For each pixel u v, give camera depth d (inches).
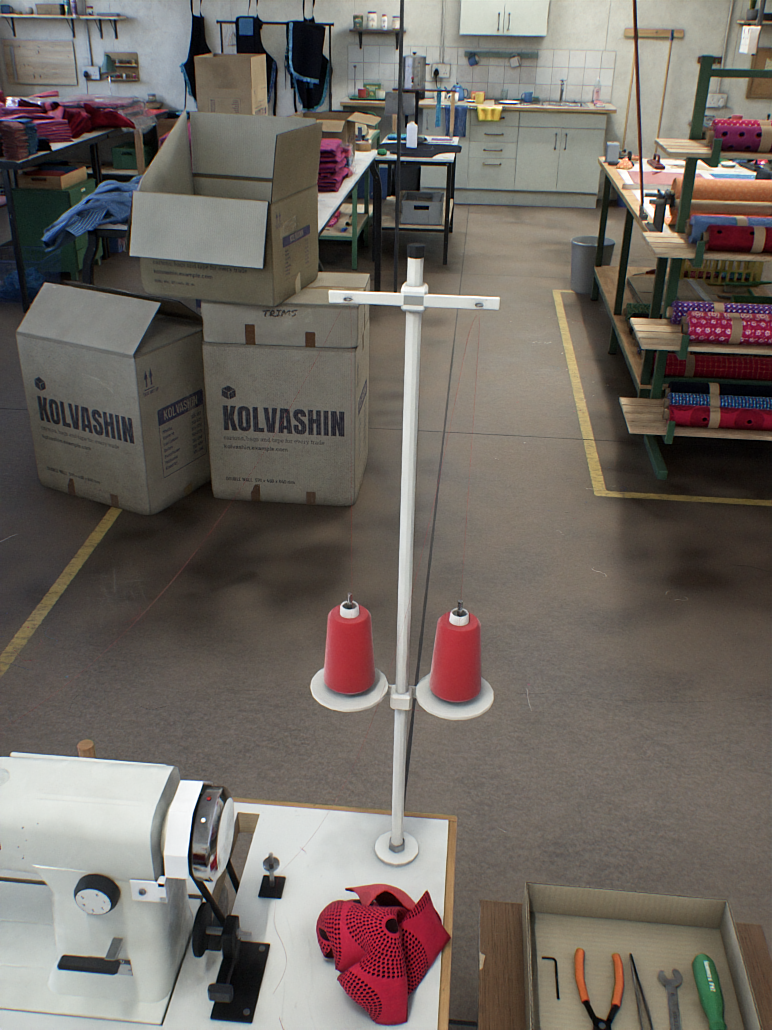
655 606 129.69
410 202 287.41
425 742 105.22
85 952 44.07
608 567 138.41
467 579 134.88
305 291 144.76
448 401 194.25
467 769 101.64
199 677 114.52
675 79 373.12
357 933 44.13
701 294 227.63
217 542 142.76
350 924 44.44
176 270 138.73
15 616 125.00
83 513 149.95
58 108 261.69
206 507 152.41
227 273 136.51
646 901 54.48
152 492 147.89
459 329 236.63
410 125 295.66
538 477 164.08
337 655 46.29
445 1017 44.41
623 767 102.32
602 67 373.33
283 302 139.31
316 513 151.29
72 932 43.57
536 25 358.63
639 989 51.40
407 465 42.26
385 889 47.10
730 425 159.93
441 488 159.76
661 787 99.81
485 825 94.80
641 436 180.34
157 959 44.11
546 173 371.95
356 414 147.52
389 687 48.59
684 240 155.18
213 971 46.29
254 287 136.26
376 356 217.80
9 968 46.24
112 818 40.92
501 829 94.34
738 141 140.42
